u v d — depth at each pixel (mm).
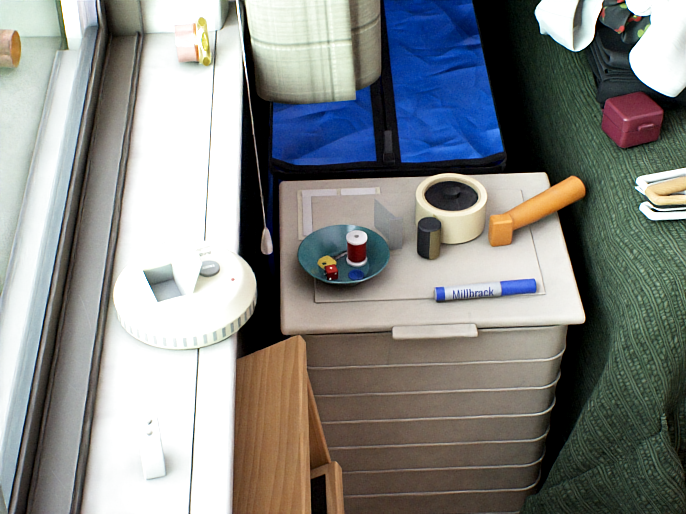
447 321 1766
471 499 2027
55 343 1221
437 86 2181
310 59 1646
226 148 1471
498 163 2153
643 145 1923
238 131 1498
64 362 1202
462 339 1800
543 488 1878
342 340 1791
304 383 1606
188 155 1462
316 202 1956
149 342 1228
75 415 1152
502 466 1976
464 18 2345
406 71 2222
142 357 1223
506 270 1837
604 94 1947
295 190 1984
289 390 1596
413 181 1998
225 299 1231
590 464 1816
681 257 1738
